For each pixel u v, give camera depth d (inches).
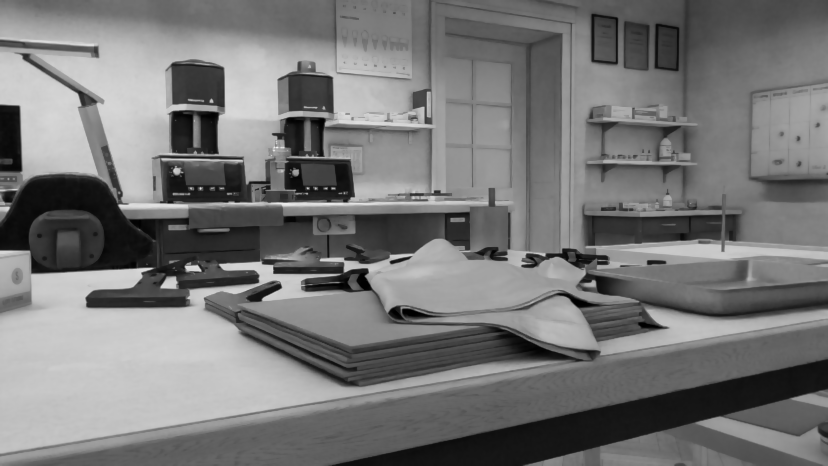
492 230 53.23
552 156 189.25
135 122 133.74
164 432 14.08
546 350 21.02
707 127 203.64
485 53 190.41
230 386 17.37
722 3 197.86
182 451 14.14
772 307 27.79
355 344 17.43
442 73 166.73
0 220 89.76
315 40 151.09
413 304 21.11
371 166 159.25
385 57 159.16
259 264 48.02
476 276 27.39
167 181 118.85
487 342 19.85
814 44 174.88
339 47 153.42
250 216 105.88
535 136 195.45
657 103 204.77
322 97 134.34
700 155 206.11
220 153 142.08
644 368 20.78
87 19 128.77
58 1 126.28
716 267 36.57
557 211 188.33
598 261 47.08
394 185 162.45
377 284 25.29
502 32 182.00
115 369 19.14
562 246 188.20
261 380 17.92
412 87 163.60
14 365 19.67
